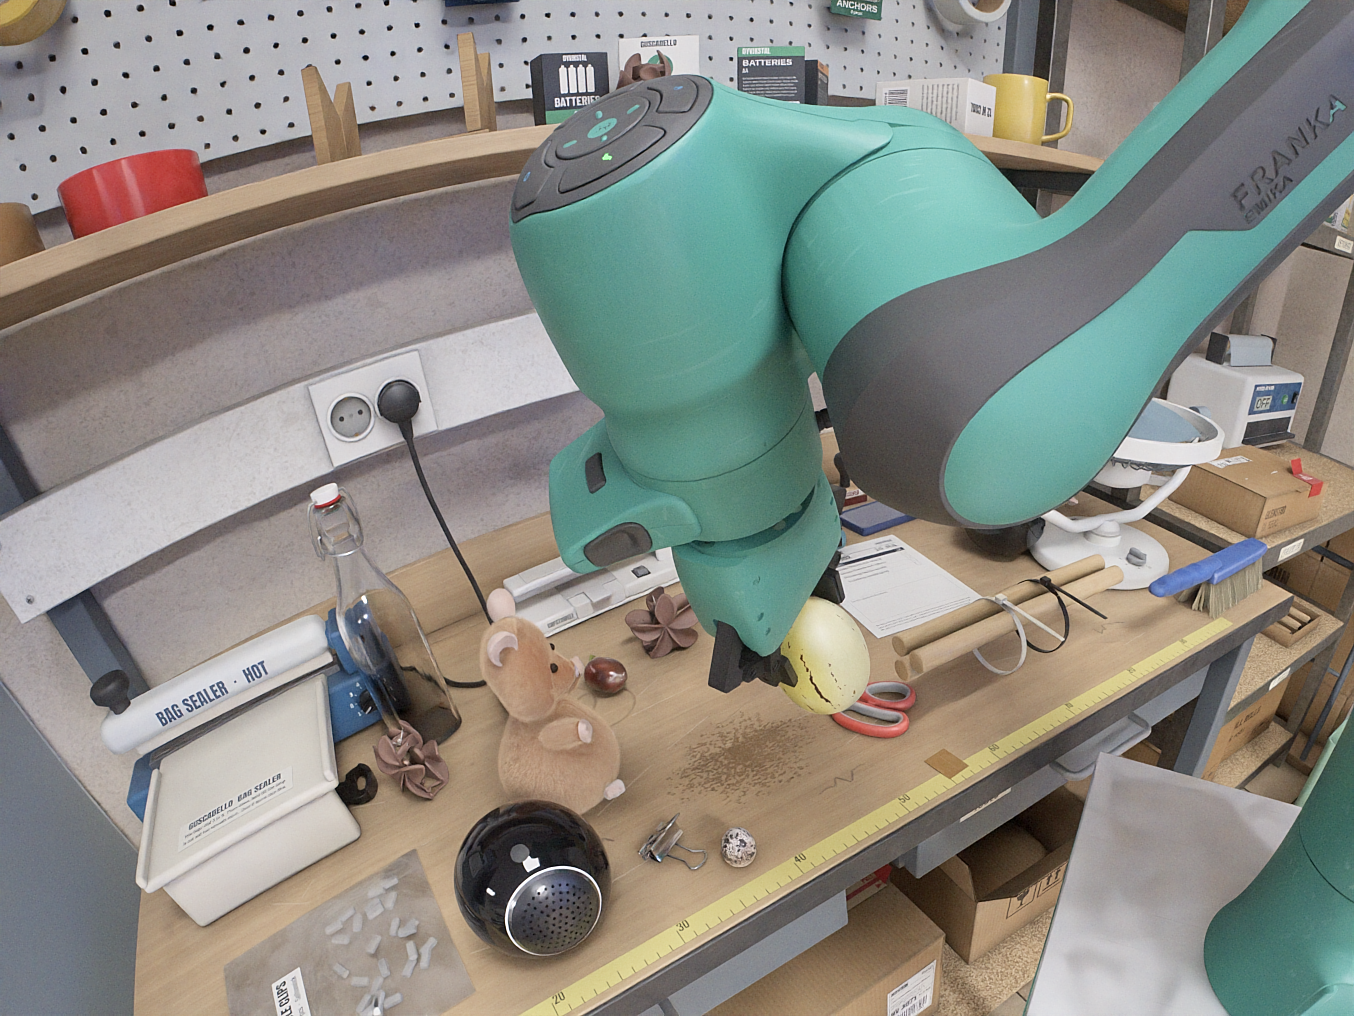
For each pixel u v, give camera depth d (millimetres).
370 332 504
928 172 171
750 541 322
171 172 216
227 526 499
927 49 630
